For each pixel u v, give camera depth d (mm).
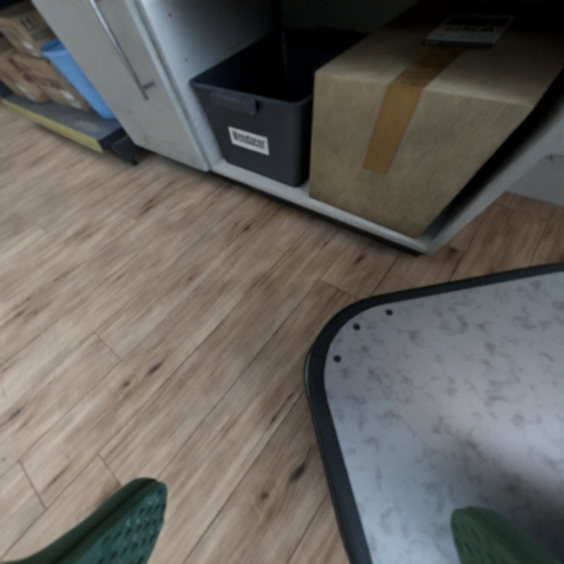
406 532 165
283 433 415
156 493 66
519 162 266
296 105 384
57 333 573
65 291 635
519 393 196
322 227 636
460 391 202
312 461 390
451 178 331
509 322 224
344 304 520
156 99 535
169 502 387
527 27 314
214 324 534
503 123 253
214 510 375
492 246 546
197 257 638
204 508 378
